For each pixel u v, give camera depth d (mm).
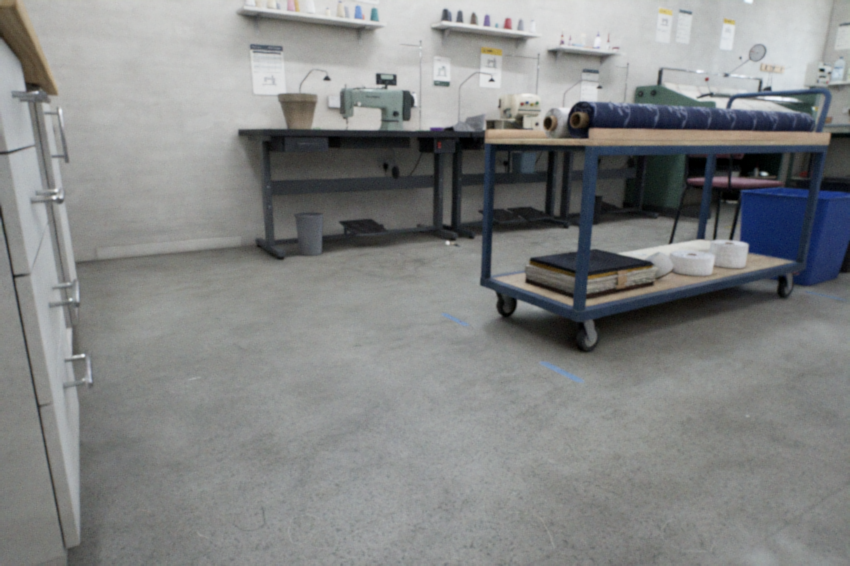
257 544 1004
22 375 736
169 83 3264
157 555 976
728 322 2234
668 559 975
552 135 1844
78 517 864
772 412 1502
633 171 5151
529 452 1303
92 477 1197
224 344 1962
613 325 2189
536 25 4551
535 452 1303
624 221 4912
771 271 2384
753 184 3225
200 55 3316
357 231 3650
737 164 6072
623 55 5142
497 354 1889
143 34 3142
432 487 1171
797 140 2260
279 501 1123
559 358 1859
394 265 3180
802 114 2345
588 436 1375
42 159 1635
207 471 1221
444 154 4366
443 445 1330
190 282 2784
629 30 5111
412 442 1342
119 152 3210
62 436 807
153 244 3405
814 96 5542
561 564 961
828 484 1190
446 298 2539
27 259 712
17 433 748
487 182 2114
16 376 732
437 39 4110
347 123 3506
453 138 3732
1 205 685
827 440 1364
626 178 5545
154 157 3310
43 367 748
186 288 2674
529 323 2206
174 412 1480
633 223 4801
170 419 1443
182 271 3006
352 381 1674
